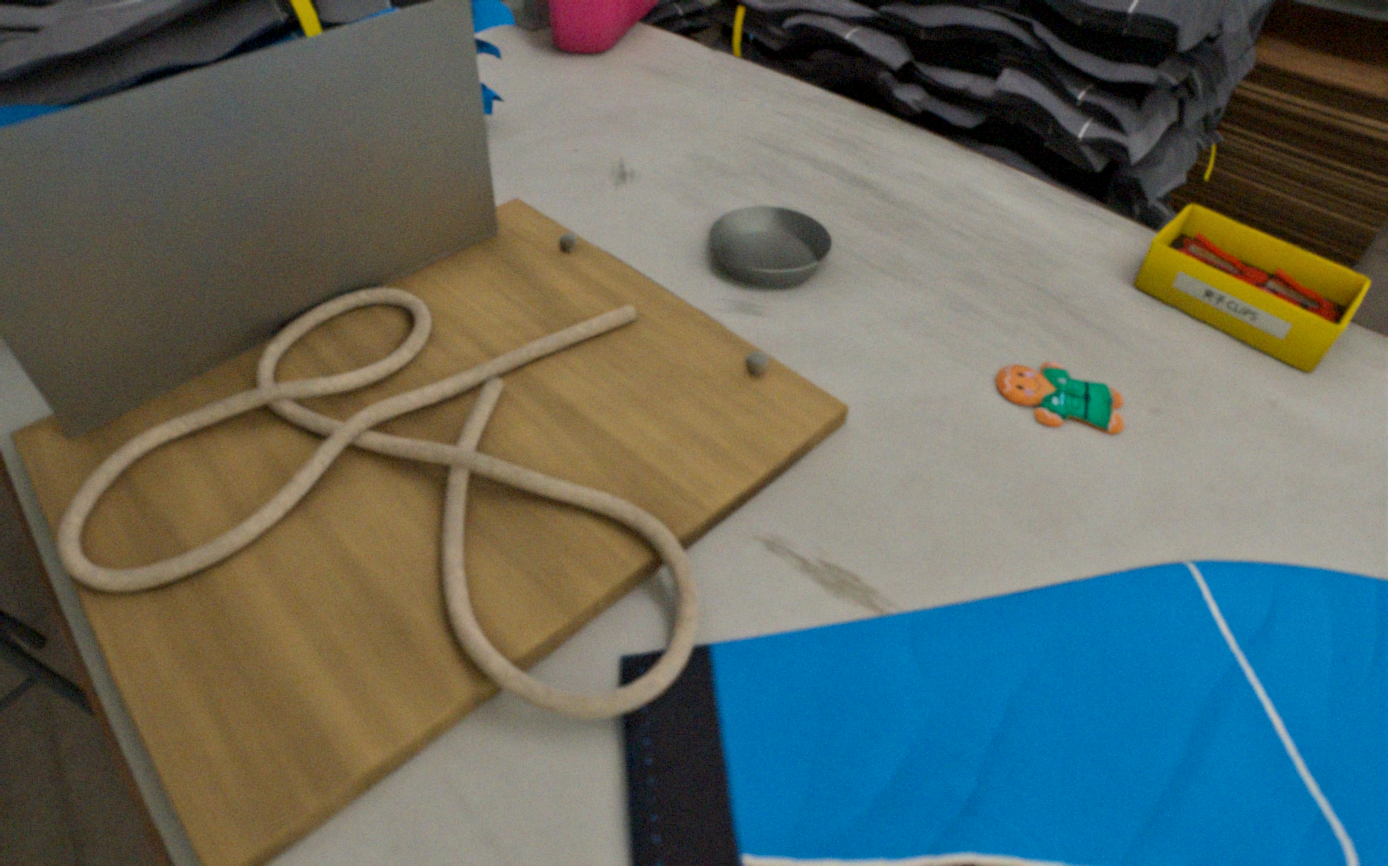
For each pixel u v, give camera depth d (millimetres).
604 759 411
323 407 567
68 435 537
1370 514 532
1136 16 902
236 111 510
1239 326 666
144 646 427
